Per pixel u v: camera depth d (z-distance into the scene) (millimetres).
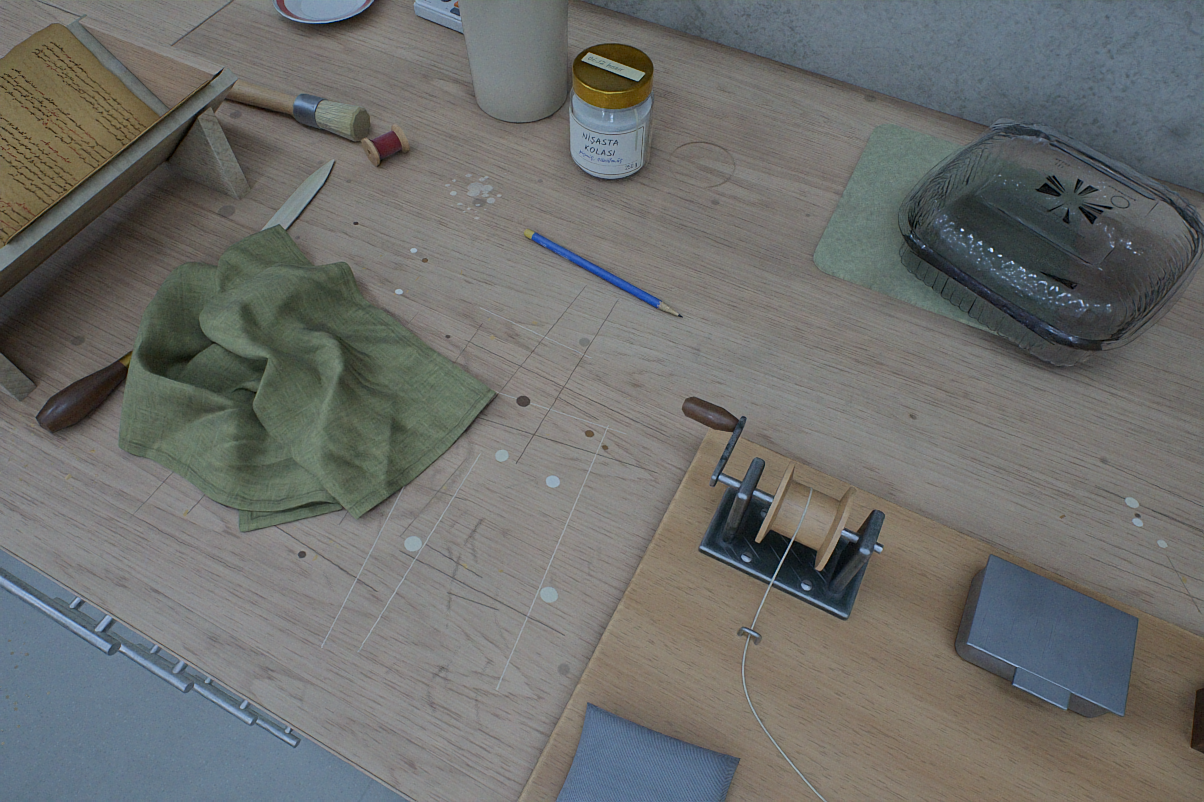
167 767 1271
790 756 442
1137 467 563
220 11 847
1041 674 440
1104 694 435
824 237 675
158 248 664
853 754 443
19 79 636
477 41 691
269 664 483
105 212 685
